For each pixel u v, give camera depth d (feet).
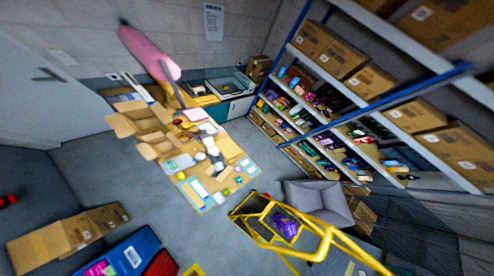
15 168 3.431
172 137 3.075
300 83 4.814
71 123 4.276
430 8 1.928
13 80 2.707
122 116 2.903
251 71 5.427
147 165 5.269
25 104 3.181
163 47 3.450
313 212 4.851
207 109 4.969
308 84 4.624
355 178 4.968
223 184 3.370
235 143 4.112
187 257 4.309
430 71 2.868
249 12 3.787
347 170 5.050
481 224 3.826
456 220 4.412
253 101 6.469
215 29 3.719
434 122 2.545
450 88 2.824
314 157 6.426
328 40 2.907
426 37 2.100
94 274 2.874
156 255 3.893
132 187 4.766
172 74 2.828
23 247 2.449
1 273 2.207
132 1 2.445
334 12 3.337
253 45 5.051
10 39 2.140
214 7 3.213
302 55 3.457
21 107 3.194
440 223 4.864
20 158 3.695
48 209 3.366
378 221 6.588
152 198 4.791
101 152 4.998
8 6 1.882
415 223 5.644
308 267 5.276
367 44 3.283
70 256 3.057
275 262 5.007
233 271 4.497
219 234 4.889
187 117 3.989
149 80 4.113
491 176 2.510
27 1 1.921
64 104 3.638
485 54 2.334
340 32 3.495
